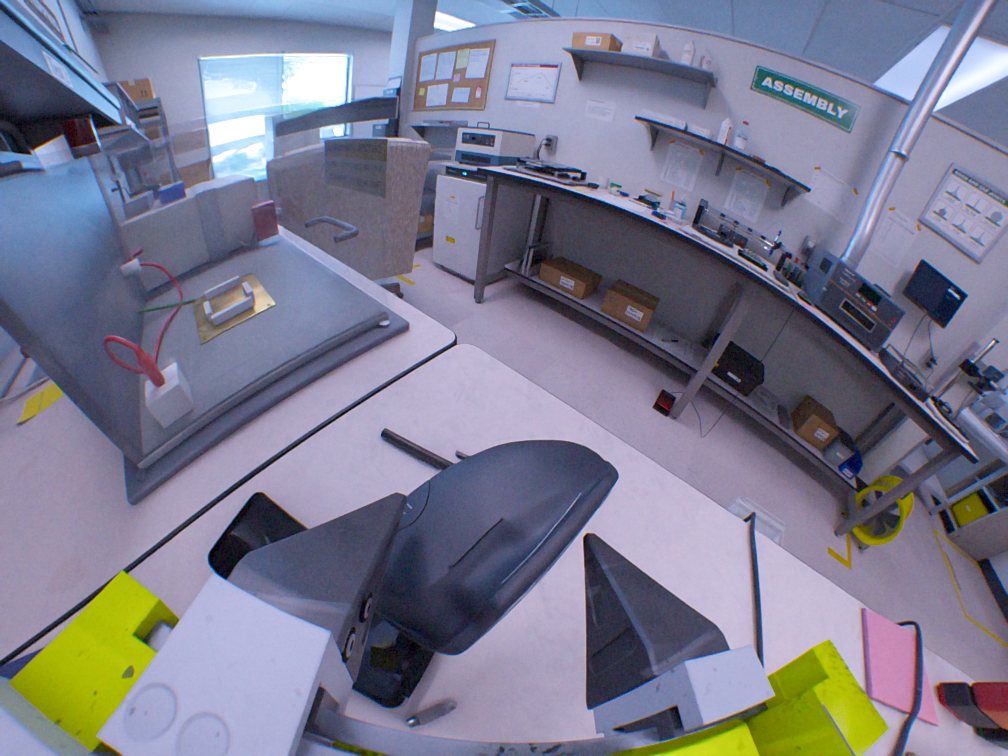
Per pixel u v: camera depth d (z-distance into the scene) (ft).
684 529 0.708
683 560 0.643
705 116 3.753
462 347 1.107
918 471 2.123
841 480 3.814
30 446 0.349
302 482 0.659
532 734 0.345
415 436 0.820
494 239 6.817
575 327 6.822
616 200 4.301
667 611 0.204
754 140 3.434
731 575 0.605
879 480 3.532
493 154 5.556
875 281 2.988
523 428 0.892
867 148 2.074
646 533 0.696
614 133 5.069
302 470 0.681
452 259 7.395
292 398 0.832
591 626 0.243
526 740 0.335
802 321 3.018
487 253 6.152
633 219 3.844
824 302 2.864
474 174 5.870
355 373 0.946
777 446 5.072
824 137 2.510
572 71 4.620
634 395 5.525
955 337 2.030
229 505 0.556
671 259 5.875
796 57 2.005
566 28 3.953
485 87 5.877
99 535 0.335
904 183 1.884
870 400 3.784
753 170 3.780
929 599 2.068
